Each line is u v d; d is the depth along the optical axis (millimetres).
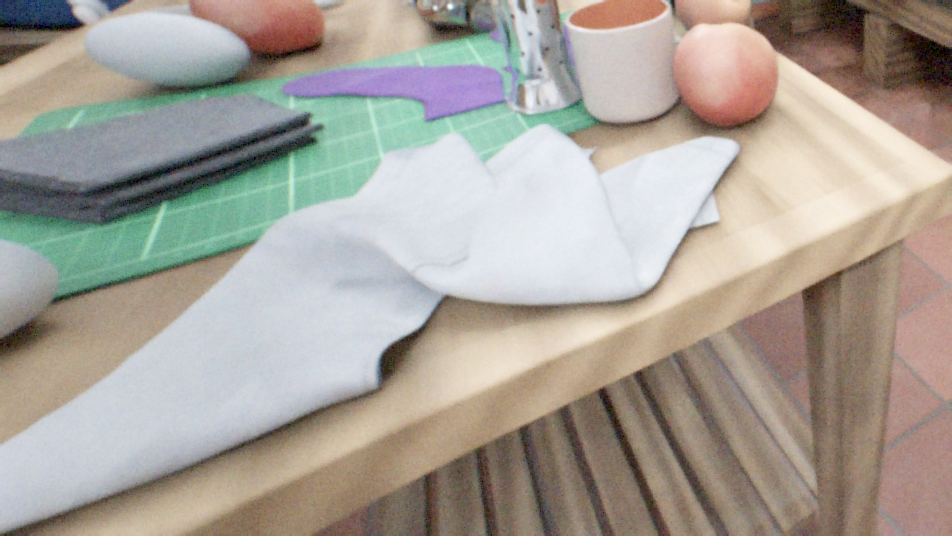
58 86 441
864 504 631
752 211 342
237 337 230
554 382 248
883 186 370
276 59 509
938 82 2355
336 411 211
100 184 295
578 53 385
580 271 262
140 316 249
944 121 2073
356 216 266
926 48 2326
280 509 193
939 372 1150
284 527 197
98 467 182
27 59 482
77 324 246
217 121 352
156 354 220
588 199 309
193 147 324
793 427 805
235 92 440
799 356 1172
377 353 214
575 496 687
